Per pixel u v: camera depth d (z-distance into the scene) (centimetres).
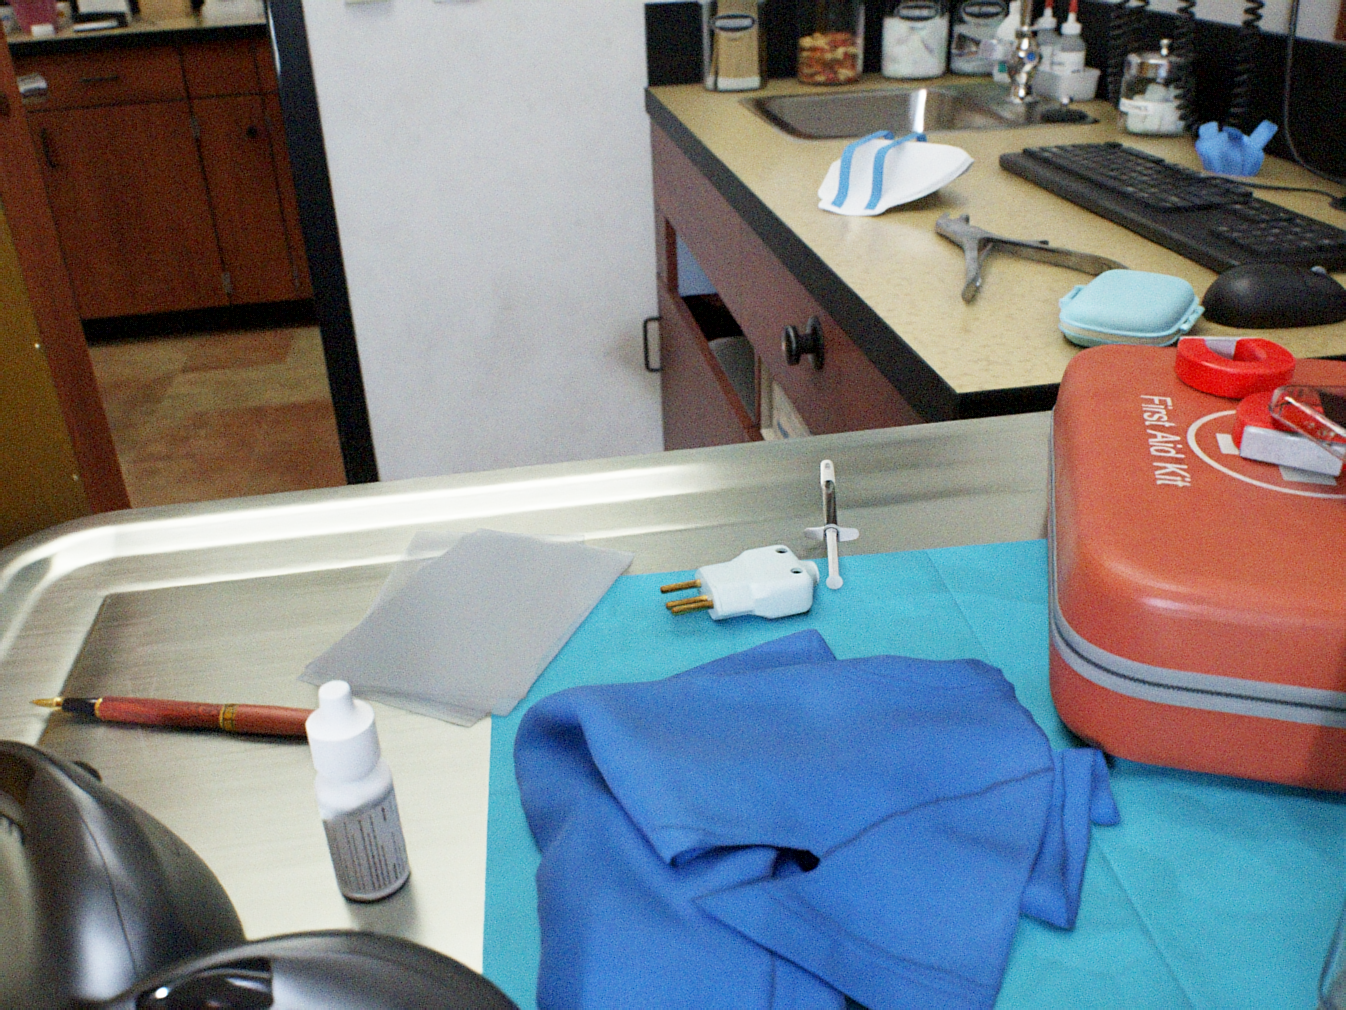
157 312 365.4
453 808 43.5
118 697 48.6
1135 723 41.9
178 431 301.8
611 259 208.9
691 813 37.8
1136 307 81.2
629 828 39.0
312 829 42.8
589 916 35.5
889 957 36.2
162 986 28.2
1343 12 120.3
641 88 196.5
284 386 326.3
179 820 43.4
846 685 46.8
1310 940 36.4
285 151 342.3
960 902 37.4
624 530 61.8
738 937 34.9
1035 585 55.2
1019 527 60.2
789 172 135.6
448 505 63.6
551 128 197.1
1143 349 59.1
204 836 42.6
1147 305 81.5
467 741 46.9
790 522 61.6
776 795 39.5
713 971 33.8
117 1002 28.2
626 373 219.2
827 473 64.2
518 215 202.8
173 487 273.1
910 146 119.6
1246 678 39.8
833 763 41.5
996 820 40.6
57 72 322.7
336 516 62.9
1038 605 53.7
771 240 121.4
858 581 56.2
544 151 198.6
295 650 53.0
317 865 41.2
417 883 40.2
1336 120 123.7
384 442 217.6
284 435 296.7
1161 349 59.0
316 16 183.4
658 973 33.5
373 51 187.1
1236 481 46.1
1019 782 41.7
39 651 53.6
